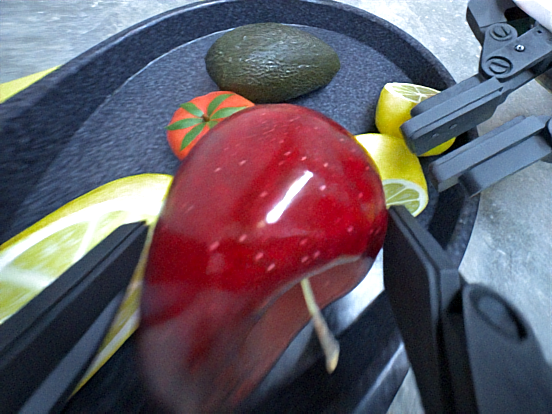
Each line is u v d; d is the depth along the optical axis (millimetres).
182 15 268
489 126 270
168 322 79
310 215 83
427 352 82
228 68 204
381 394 132
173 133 183
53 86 200
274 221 80
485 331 69
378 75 291
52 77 203
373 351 138
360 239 89
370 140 179
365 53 310
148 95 239
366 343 145
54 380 85
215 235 79
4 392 74
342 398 131
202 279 78
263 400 151
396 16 370
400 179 159
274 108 118
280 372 155
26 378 77
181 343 78
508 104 292
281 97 224
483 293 79
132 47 243
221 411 94
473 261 193
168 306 80
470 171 101
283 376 154
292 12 316
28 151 190
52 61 254
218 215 81
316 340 160
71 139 209
